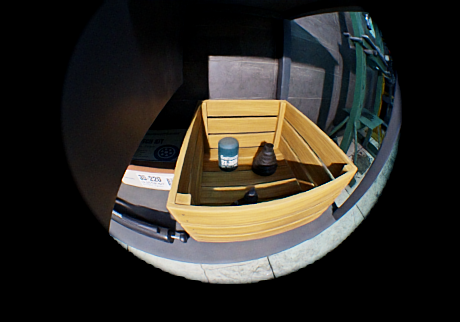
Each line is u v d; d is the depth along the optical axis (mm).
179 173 208
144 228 178
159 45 220
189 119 775
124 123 118
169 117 752
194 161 357
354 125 559
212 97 749
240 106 579
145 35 149
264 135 642
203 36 620
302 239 202
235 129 617
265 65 723
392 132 99
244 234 211
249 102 576
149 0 116
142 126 167
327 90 846
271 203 156
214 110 576
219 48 657
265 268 188
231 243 235
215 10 521
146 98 185
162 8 181
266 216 168
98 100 69
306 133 410
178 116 758
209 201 381
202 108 546
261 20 619
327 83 824
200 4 493
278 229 222
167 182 393
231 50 669
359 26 334
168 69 306
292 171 481
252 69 723
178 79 434
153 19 159
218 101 564
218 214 150
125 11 73
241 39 653
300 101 840
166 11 209
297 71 760
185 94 720
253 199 353
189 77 690
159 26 196
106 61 73
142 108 170
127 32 97
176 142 546
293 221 210
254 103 579
